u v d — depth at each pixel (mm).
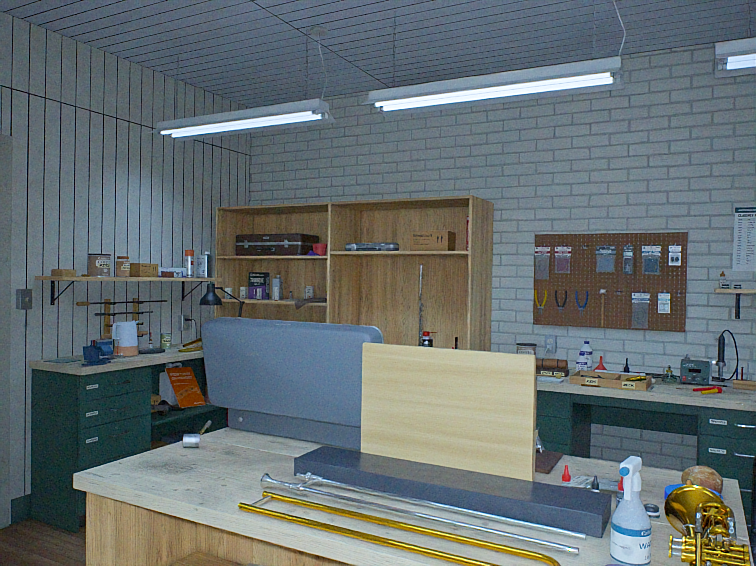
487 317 4060
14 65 3341
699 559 1068
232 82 4443
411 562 1188
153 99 4199
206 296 4157
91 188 3788
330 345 1830
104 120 3859
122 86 3971
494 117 4134
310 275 4802
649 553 1154
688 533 1213
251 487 1580
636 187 3722
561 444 3261
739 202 3471
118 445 3492
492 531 1292
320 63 4012
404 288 4424
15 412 3392
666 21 3255
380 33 3501
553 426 3280
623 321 3727
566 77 2669
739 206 3468
